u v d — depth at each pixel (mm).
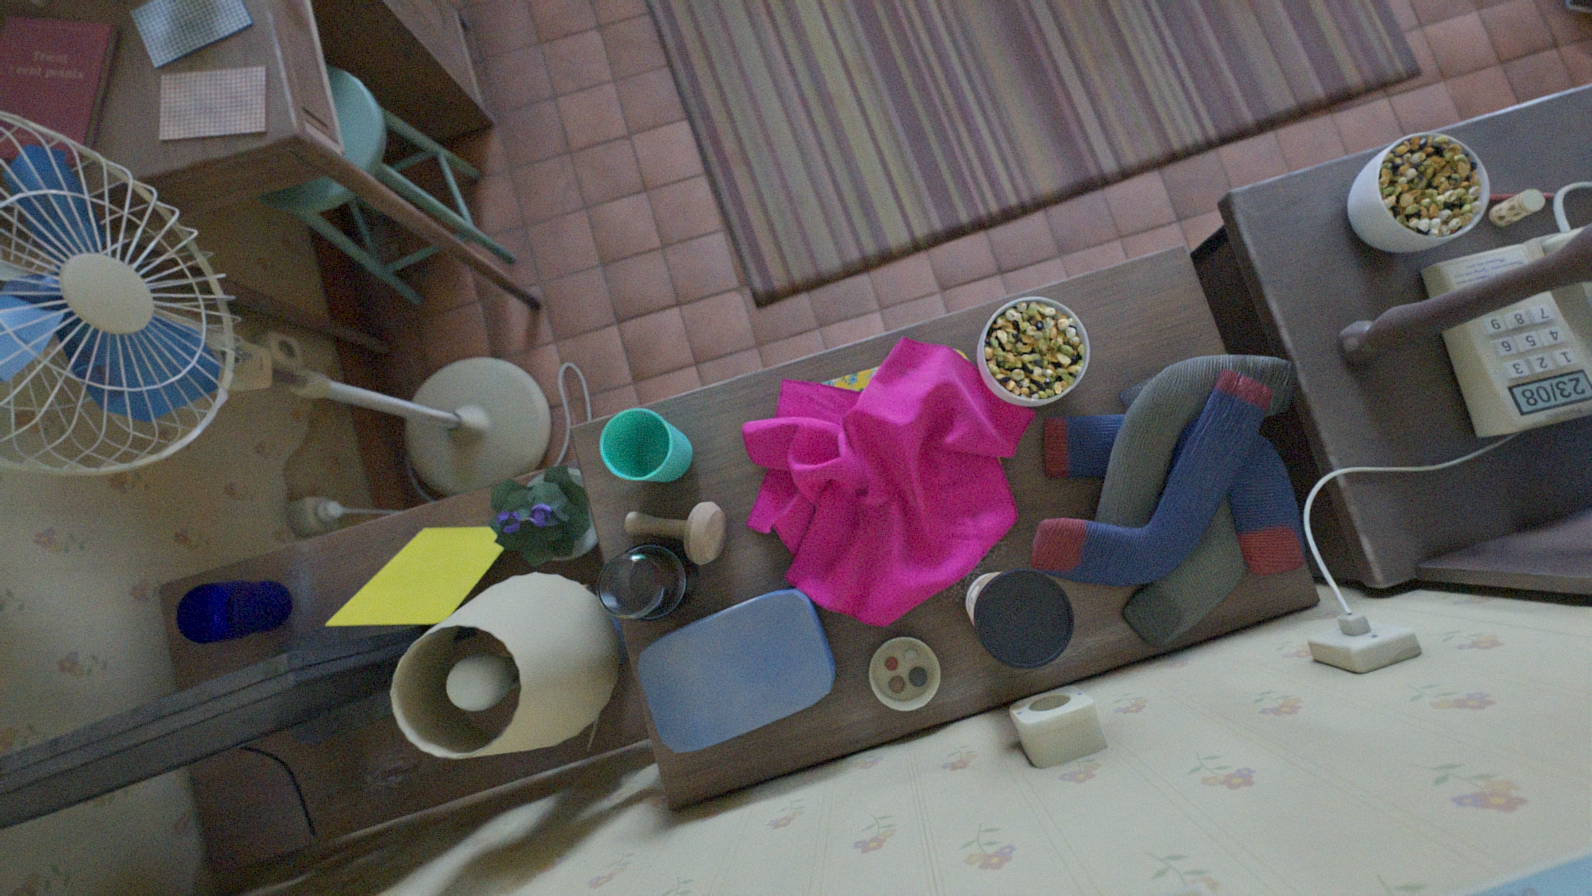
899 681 729
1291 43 1734
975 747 644
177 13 919
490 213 1688
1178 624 729
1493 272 705
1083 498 758
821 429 738
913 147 1701
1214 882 352
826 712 731
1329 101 1717
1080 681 743
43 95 895
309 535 1304
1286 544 717
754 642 679
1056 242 1683
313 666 638
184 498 1083
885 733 729
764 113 1711
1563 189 731
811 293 1665
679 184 1697
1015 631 600
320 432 1412
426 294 1664
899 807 563
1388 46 1734
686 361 1645
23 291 702
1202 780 457
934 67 1726
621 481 760
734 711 671
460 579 871
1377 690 508
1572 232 688
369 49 1405
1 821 639
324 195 1230
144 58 915
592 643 743
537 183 1697
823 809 608
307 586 972
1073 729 553
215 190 993
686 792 722
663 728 668
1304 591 746
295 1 1024
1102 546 700
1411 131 1715
